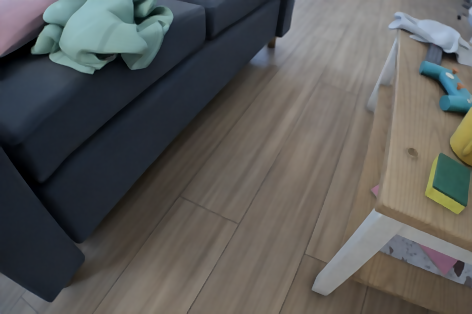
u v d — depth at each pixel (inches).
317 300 25.98
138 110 24.43
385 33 71.07
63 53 19.59
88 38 16.53
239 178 34.87
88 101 18.95
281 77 49.99
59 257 19.48
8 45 16.91
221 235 29.83
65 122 17.76
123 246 27.86
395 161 15.76
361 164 38.08
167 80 27.12
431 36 29.73
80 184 20.75
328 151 39.10
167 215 30.76
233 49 37.45
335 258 22.58
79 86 17.96
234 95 45.36
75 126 18.72
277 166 36.58
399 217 13.89
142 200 31.65
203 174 34.79
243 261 28.16
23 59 19.43
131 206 31.00
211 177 34.61
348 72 53.81
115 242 28.03
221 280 26.69
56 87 17.13
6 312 21.31
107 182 23.97
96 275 25.51
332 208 33.11
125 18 19.64
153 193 32.40
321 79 50.93
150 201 31.68
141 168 28.44
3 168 12.82
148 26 21.81
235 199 32.89
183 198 32.36
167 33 24.26
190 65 29.52
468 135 15.34
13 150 14.93
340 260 20.65
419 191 14.45
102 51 16.94
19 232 14.94
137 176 28.28
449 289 21.50
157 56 24.09
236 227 30.59
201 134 39.13
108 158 22.94
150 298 24.81
